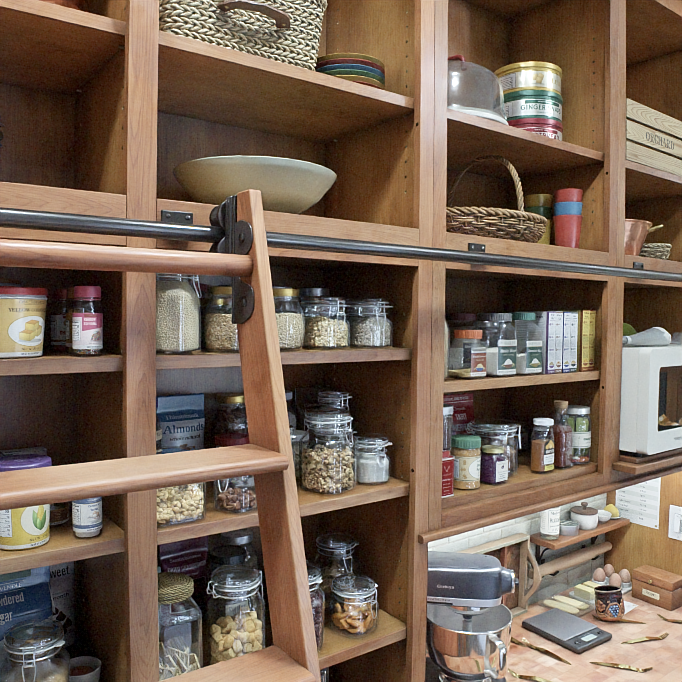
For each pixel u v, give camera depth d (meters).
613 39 1.732
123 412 1.004
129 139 0.979
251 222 0.927
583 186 1.825
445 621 1.747
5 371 0.909
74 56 1.069
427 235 1.348
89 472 0.748
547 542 2.101
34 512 0.957
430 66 1.337
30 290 0.945
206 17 1.116
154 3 0.992
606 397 1.761
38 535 0.964
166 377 1.407
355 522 1.549
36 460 0.980
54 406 1.272
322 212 1.632
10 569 0.920
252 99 1.293
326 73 1.308
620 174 1.767
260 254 0.920
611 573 2.333
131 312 0.991
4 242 0.737
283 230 1.145
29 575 1.126
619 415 1.803
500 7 1.939
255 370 0.923
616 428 1.797
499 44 1.999
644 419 1.755
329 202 1.617
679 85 2.213
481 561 1.631
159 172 1.381
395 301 1.425
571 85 1.848
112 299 1.084
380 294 1.465
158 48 1.040
